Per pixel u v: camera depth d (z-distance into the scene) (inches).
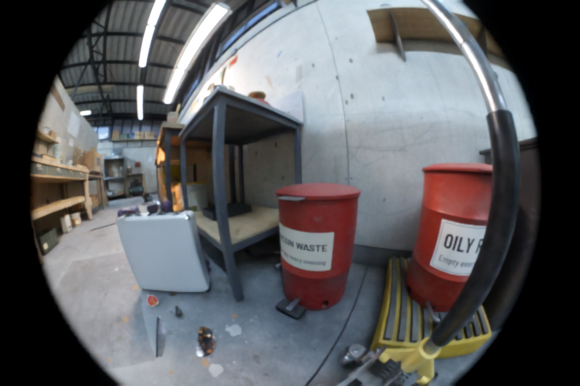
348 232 15.46
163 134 30.55
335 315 14.68
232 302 17.57
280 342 10.97
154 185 182.01
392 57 15.99
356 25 17.49
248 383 4.84
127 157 135.90
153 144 173.45
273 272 26.58
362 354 6.17
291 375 6.25
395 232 21.59
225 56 54.17
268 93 37.33
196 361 5.91
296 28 27.52
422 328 5.47
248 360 7.96
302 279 16.14
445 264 7.07
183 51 38.92
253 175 44.20
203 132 28.59
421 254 10.85
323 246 14.87
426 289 8.38
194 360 5.94
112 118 92.86
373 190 24.01
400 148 19.90
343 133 26.38
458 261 5.76
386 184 22.35
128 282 13.15
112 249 20.13
